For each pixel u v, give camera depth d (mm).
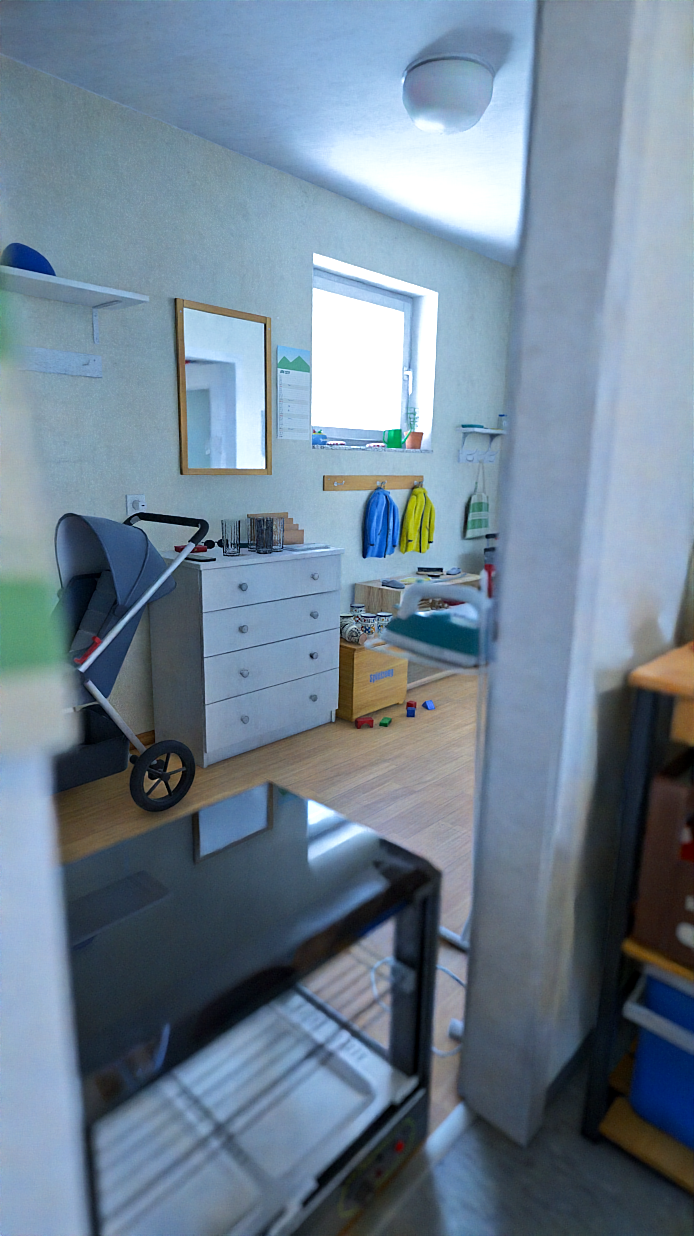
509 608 1143
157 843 1203
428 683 4035
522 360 1061
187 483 3018
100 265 2584
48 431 2551
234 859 1160
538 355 1043
